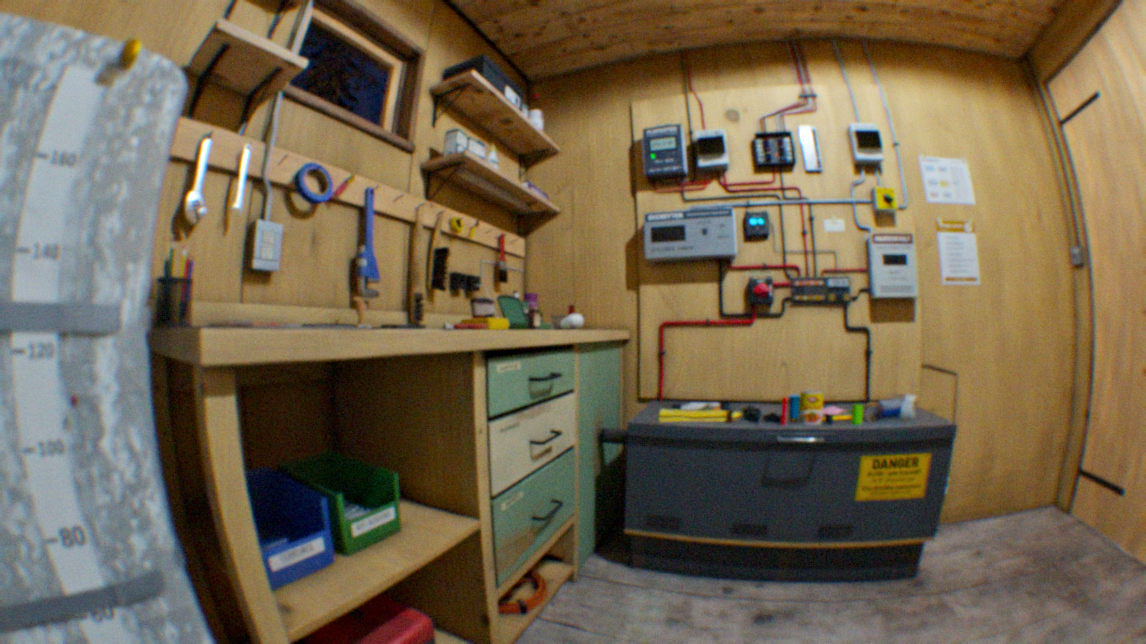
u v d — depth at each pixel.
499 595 0.814
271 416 0.808
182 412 0.591
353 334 0.480
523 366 0.949
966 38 0.967
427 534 0.690
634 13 1.440
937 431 0.884
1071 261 0.859
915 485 0.912
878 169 1.316
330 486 0.773
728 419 1.233
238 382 0.716
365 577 0.516
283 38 0.738
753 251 1.555
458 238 1.526
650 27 1.530
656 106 1.721
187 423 0.600
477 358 0.788
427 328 1.338
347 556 0.567
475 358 0.782
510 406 0.891
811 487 1.063
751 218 1.530
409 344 0.577
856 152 1.296
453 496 0.800
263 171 0.747
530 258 2.000
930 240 1.239
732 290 1.591
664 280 1.710
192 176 0.597
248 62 0.572
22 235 0.106
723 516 1.175
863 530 0.976
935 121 1.185
